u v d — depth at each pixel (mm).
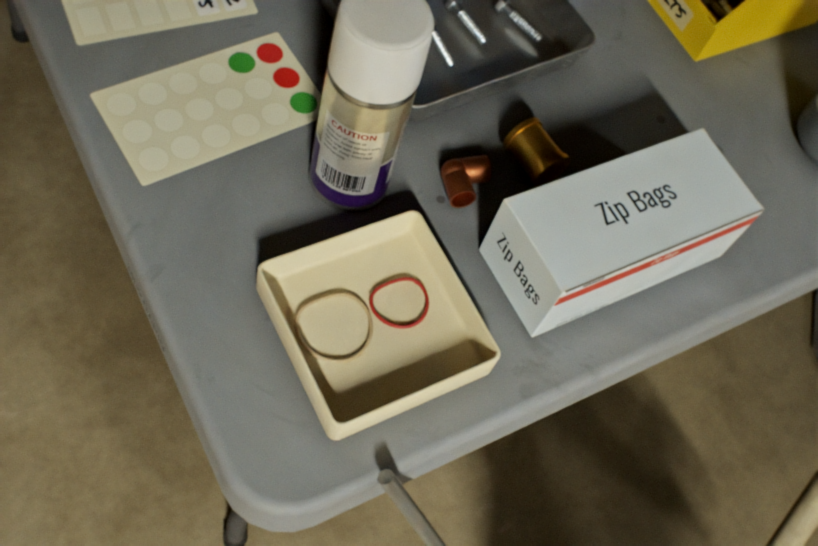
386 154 557
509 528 1283
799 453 1426
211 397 523
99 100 607
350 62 490
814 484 815
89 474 1213
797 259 652
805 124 693
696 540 1326
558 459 1347
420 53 488
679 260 592
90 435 1238
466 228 612
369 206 602
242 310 553
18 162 1419
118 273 1360
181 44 643
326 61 660
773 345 1516
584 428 1379
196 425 539
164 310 544
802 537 830
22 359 1271
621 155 668
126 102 610
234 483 504
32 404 1243
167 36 644
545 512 1304
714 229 573
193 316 545
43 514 1178
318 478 512
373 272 579
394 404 515
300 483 508
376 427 533
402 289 577
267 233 582
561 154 620
